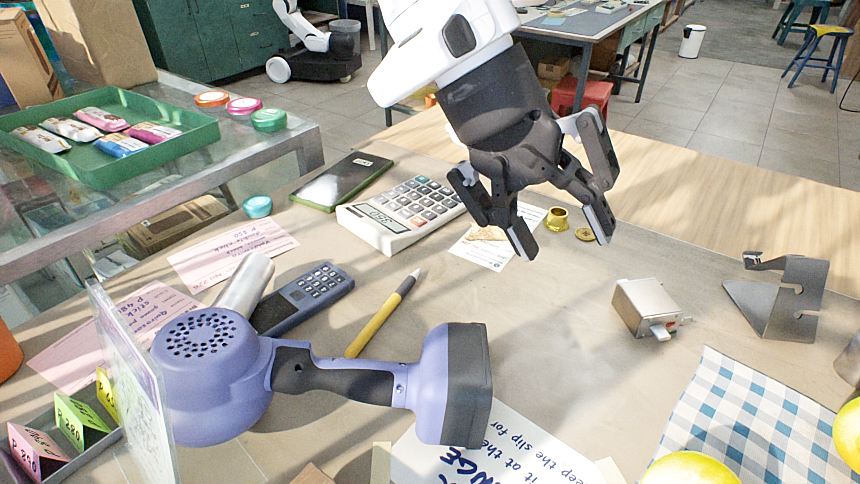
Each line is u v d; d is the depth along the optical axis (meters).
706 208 0.834
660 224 0.792
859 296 0.653
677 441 0.361
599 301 0.487
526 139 0.348
